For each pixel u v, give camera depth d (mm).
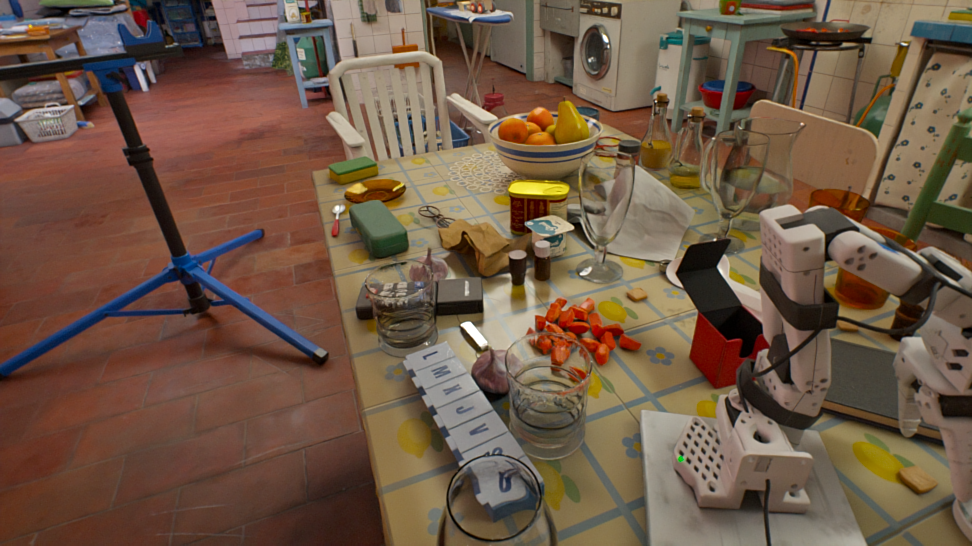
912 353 433
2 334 1933
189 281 1885
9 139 4040
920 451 490
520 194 854
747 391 435
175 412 1556
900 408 471
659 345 636
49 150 3934
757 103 1355
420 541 436
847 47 2523
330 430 1471
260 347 1803
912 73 2103
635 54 3968
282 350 1784
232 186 3131
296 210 2788
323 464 1372
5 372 1703
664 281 756
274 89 5496
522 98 4701
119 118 1587
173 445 1449
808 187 2762
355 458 1385
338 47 4581
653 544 408
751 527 417
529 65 5254
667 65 3707
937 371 414
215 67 6856
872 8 2726
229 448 1431
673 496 443
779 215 372
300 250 2398
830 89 3035
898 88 2164
